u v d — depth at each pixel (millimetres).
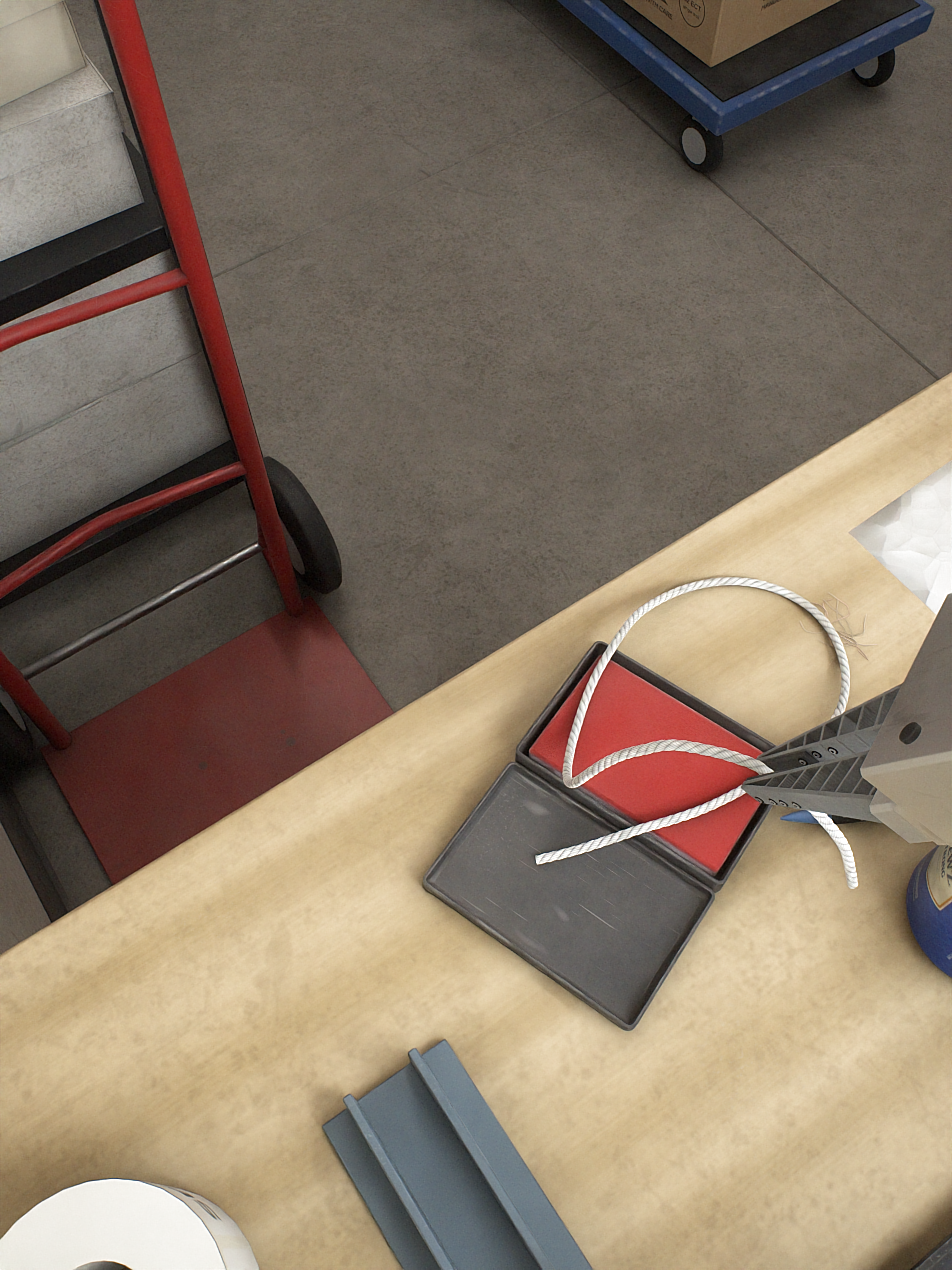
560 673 560
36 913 1237
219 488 1594
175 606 1597
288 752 1484
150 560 1633
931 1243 442
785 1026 481
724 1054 476
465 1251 439
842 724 373
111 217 1220
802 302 1860
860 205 1965
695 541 596
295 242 1933
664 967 489
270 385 1785
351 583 1613
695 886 504
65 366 1342
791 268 1896
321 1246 443
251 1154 459
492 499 1679
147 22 2219
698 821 509
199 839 522
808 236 1931
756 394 1769
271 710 1512
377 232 1943
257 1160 458
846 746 369
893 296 1865
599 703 537
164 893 510
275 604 1597
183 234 977
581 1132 462
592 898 504
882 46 1947
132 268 1285
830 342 1819
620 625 573
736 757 406
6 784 1468
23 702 1353
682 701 544
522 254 1916
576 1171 455
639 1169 455
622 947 494
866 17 1940
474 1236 441
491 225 1949
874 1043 478
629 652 566
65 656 1444
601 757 524
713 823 509
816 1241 443
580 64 2152
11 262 1189
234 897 509
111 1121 465
